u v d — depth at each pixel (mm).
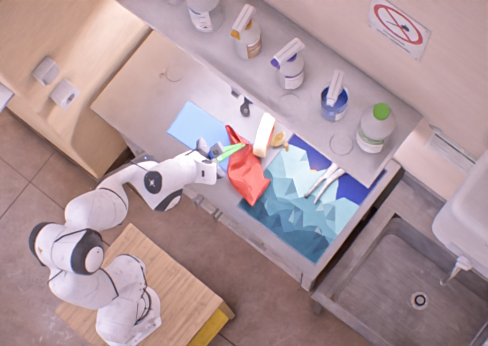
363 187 3112
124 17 3056
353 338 3854
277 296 3903
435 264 3415
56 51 2787
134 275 2809
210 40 2638
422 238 3256
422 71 2294
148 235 3979
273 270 3925
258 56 2622
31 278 3967
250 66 2618
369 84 2591
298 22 2610
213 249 3954
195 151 2864
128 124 3195
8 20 2421
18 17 2456
